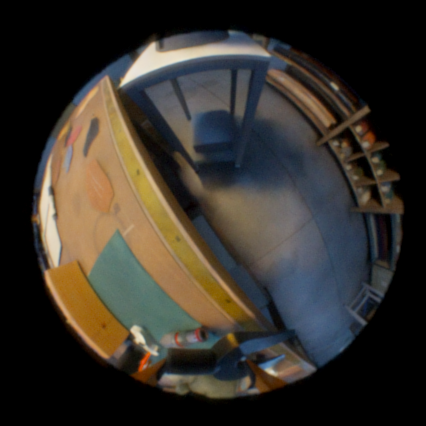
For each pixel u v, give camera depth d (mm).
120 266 132
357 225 871
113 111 125
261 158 936
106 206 129
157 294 129
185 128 969
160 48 102
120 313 140
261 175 943
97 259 137
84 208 136
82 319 76
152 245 127
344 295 906
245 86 897
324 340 944
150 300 131
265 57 108
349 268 895
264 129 918
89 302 114
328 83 324
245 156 945
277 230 953
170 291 128
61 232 151
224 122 632
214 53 111
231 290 123
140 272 129
